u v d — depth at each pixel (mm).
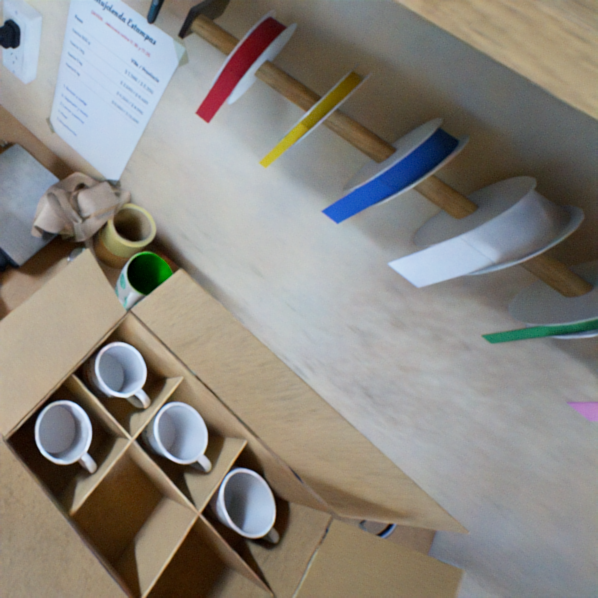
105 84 575
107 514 523
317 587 402
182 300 440
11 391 443
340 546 419
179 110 507
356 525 566
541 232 253
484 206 279
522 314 291
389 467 358
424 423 523
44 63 655
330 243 462
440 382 467
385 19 306
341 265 469
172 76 483
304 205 457
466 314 397
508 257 265
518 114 284
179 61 463
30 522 389
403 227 390
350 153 385
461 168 327
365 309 482
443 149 270
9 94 802
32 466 536
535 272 277
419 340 454
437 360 452
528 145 290
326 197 431
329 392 628
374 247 425
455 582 328
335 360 575
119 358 599
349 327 518
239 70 323
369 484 387
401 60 314
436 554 682
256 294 615
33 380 458
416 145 270
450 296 398
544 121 276
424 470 578
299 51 364
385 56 320
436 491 586
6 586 341
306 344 600
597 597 489
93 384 544
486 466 492
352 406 608
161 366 561
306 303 548
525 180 266
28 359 454
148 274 659
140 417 520
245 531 463
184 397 568
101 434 567
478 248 274
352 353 542
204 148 515
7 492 398
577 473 412
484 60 280
